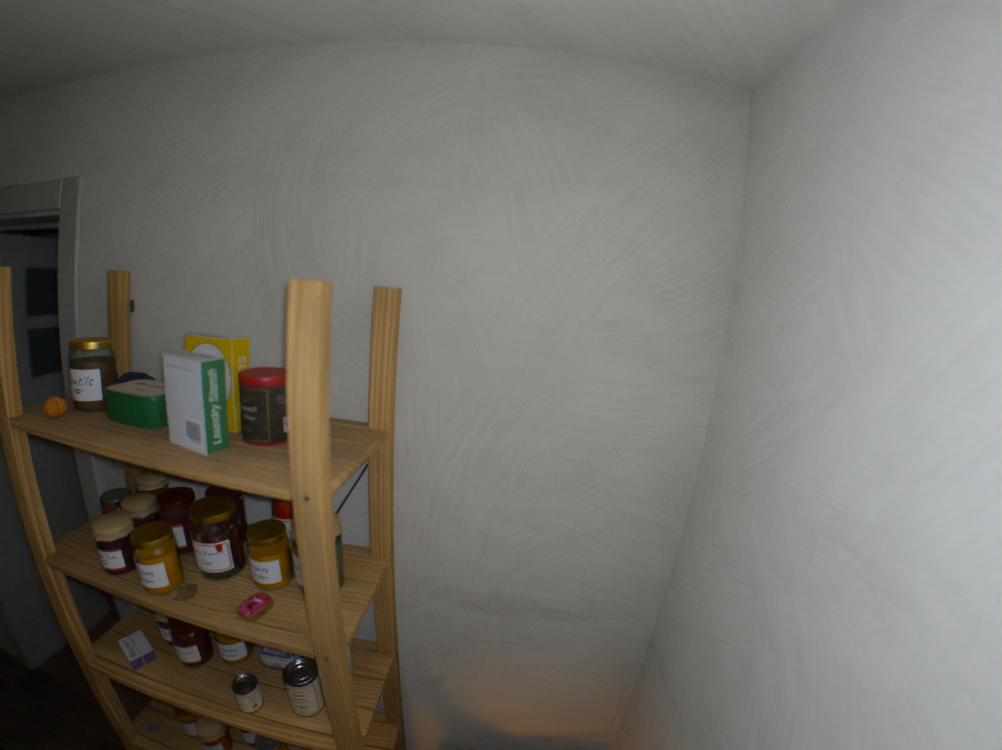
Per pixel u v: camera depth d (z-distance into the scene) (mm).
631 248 729
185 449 495
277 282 716
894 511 328
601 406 781
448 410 773
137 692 1081
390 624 806
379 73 650
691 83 672
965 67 242
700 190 712
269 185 680
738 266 726
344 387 758
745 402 661
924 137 306
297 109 655
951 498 267
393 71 651
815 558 430
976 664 201
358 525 813
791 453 518
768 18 461
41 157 620
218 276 707
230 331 728
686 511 831
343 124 666
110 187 654
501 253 723
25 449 457
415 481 798
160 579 511
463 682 908
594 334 755
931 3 260
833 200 460
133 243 682
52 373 1170
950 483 271
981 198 250
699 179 708
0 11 308
